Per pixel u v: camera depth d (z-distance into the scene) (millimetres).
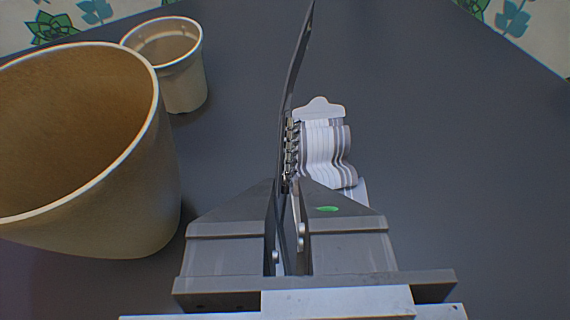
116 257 272
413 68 434
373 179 345
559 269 280
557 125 365
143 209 227
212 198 348
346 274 94
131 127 306
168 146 234
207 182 359
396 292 89
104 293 300
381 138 374
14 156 260
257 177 358
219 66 468
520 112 379
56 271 316
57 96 272
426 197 329
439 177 340
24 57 244
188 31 399
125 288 301
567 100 384
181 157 382
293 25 509
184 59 349
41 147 279
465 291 277
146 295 296
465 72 423
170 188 254
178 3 574
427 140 367
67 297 301
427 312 91
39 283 310
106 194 187
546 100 386
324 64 452
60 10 515
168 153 235
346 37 482
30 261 323
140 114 292
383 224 106
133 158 191
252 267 100
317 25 504
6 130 254
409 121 385
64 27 535
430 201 326
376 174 348
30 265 321
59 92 271
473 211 316
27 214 167
